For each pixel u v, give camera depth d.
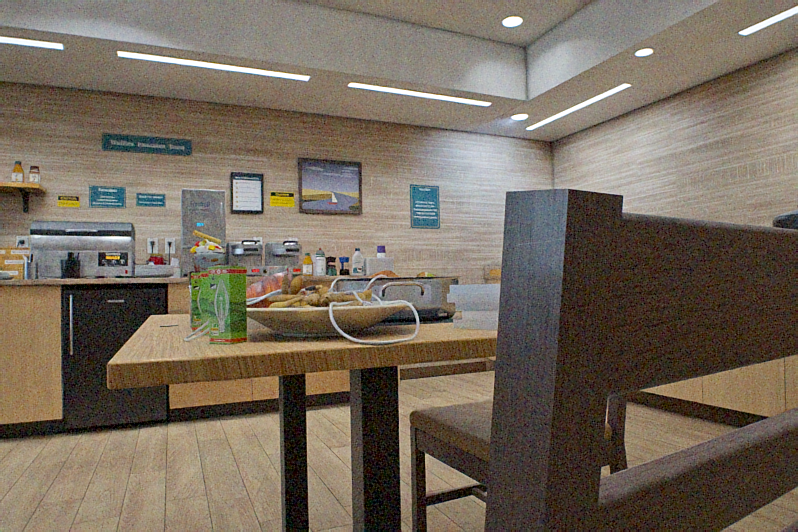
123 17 2.990
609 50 3.373
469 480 2.180
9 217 3.462
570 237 0.186
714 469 0.274
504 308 0.211
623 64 3.479
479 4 3.526
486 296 0.870
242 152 4.116
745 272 0.273
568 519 0.200
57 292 2.956
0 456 2.563
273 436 2.897
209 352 0.624
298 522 1.526
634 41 3.186
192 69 3.413
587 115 4.550
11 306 2.860
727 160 3.659
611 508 0.227
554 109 4.380
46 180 3.560
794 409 0.359
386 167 4.617
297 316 0.742
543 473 0.193
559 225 0.187
